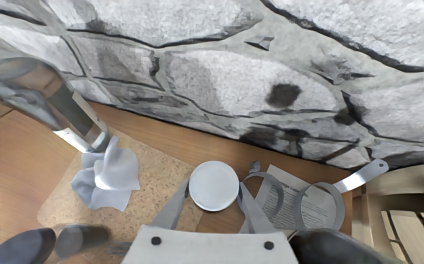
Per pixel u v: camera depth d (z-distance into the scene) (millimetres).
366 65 121
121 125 322
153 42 175
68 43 199
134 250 70
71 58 231
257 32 137
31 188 235
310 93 179
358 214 300
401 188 221
